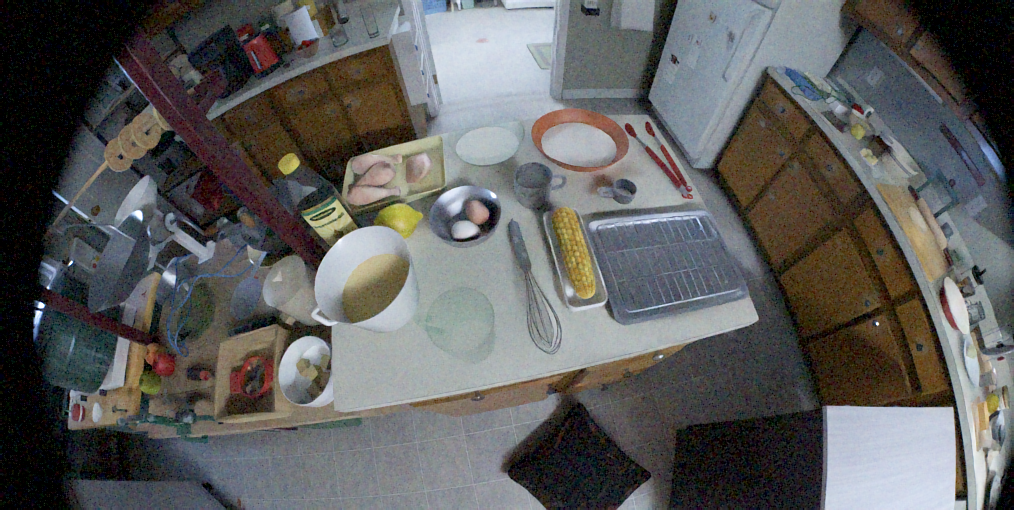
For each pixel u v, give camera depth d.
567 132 0.690
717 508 0.873
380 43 1.012
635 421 1.360
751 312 0.556
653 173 0.671
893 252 0.759
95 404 0.450
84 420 0.435
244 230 0.579
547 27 2.737
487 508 1.227
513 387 0.763
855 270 0.973
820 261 1.170
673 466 1.288
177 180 1.246
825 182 1.028
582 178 0.657
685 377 1.429
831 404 1.193
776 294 1.596
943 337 0.566
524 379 0.533
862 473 0.470
